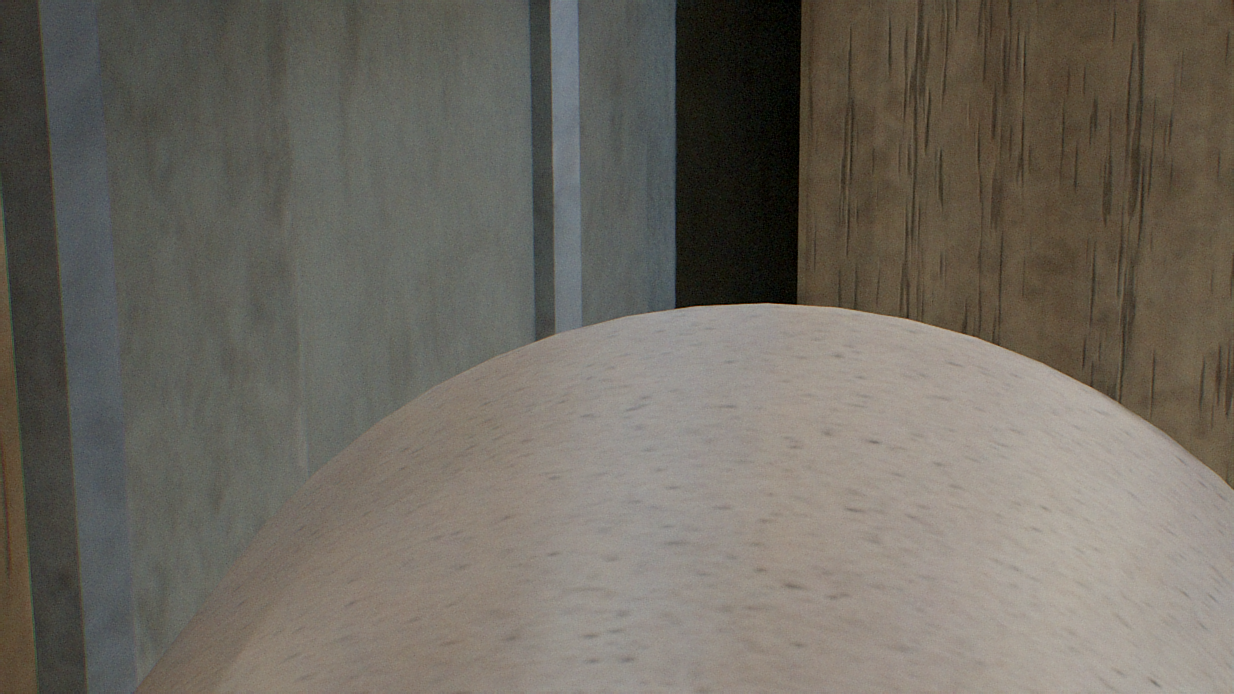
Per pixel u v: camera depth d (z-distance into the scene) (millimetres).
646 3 496
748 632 127
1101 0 461
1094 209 472
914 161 480
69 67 330
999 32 469
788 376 164
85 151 333
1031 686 130
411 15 425
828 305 493
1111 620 142
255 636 141
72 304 338
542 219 468
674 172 515
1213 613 154
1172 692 138
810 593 133
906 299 488
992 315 483
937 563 140
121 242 339
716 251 537
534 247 470
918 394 164
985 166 476
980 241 480
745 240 549
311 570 149
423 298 439
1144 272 472
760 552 137
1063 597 142
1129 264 472
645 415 157
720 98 529
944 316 486
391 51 421
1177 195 466
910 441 156
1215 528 168
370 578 142
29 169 334
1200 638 148
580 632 127
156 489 353
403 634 131
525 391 168
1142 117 464
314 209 408
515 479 150
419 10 427
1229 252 466
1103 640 139
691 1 512
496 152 454
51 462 345
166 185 346
